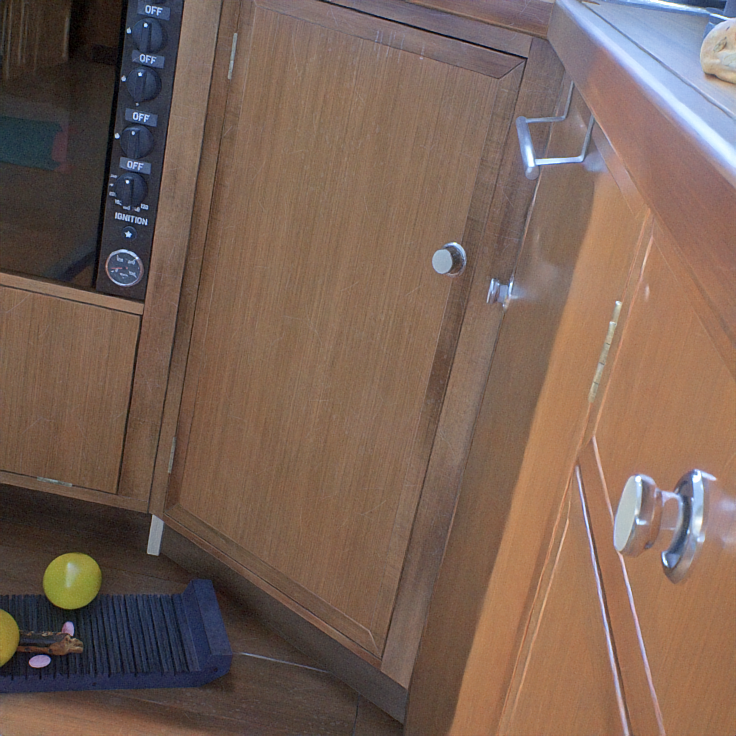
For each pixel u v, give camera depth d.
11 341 1.631
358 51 1.338
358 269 1.388
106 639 1.528
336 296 1.417
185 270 1.579
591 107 0.684
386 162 1.337
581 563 0.553
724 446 0.377
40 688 1.448
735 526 0.350
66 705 1.437
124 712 1.444
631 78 0.562
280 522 1.541
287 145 1.429
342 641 1.501
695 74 0.594
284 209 1.448
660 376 0.483
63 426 1.669
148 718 1.443
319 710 1.519
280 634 1.647
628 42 0.718
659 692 0.391
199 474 1.628
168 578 1.727
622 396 0.548
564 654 0.554
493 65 1.227
